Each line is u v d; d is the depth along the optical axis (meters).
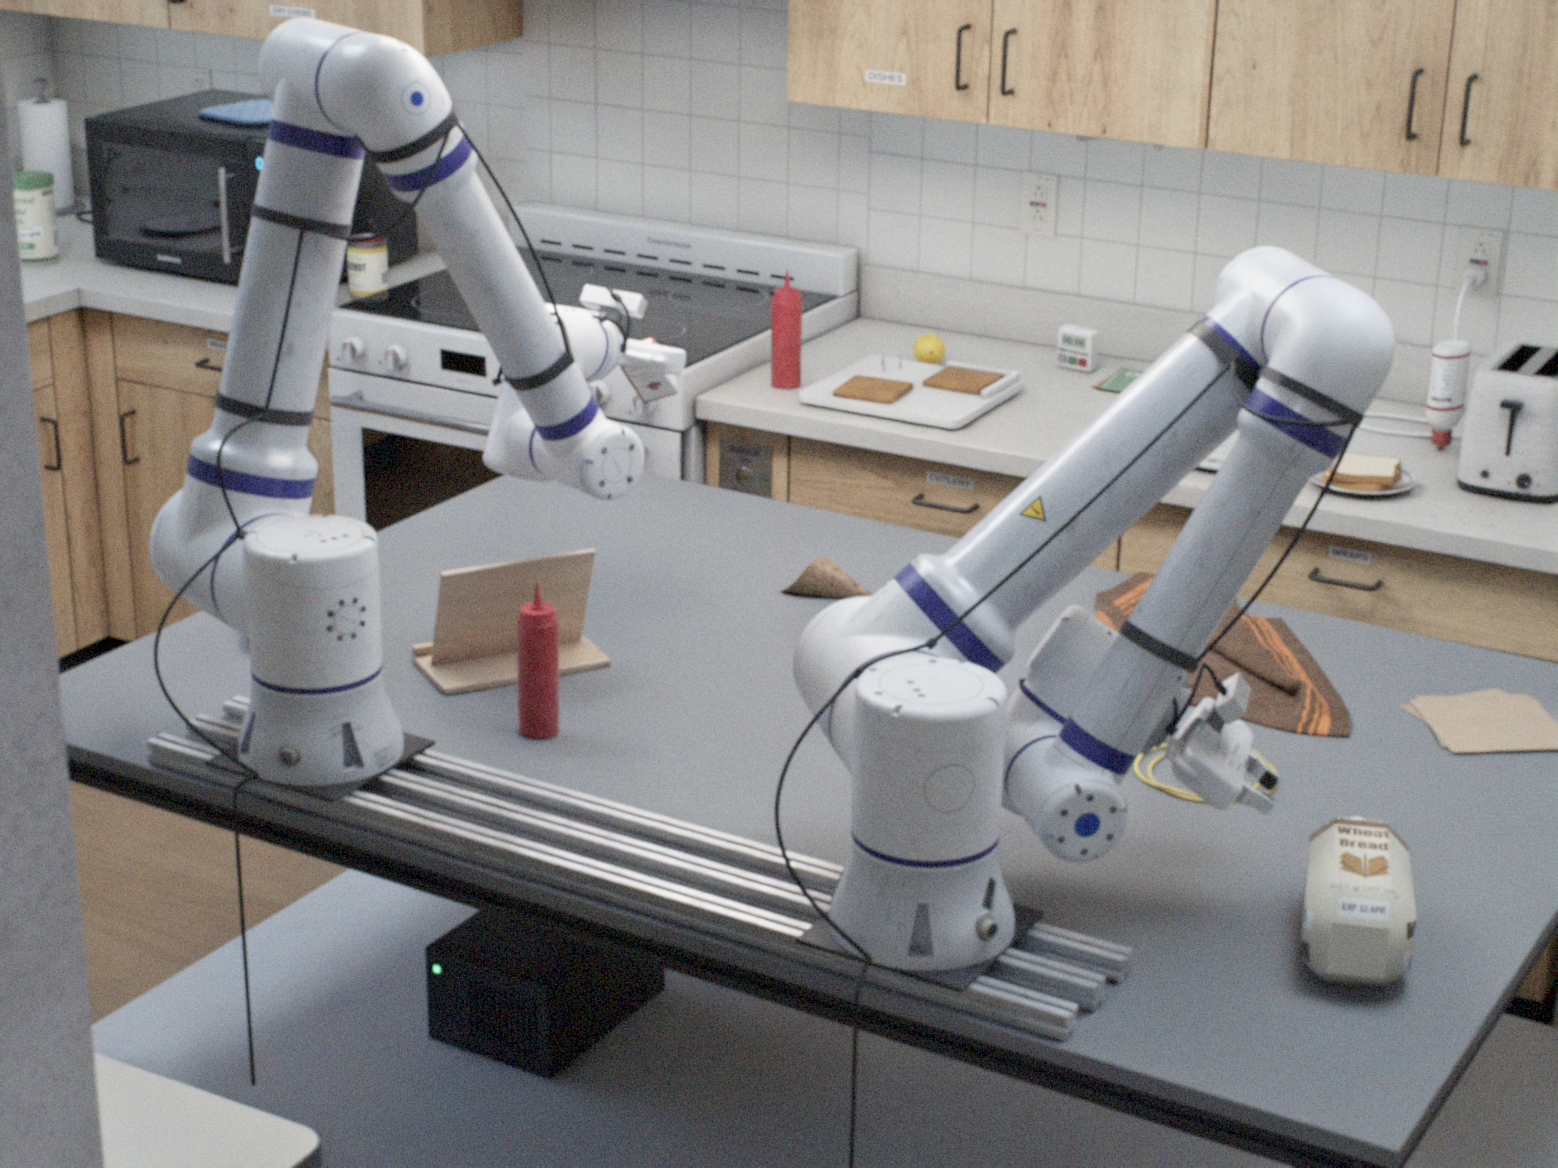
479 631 3.475
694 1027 3.663
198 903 4.465
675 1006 3.717
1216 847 3.036
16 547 1.204
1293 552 3.987
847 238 4.878
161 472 5.111
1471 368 4.356
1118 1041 2.624
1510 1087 3.549
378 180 5.095
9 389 1.181
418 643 3.584
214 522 3.143
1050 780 2.772
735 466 4.438
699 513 4.110
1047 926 2.786
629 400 4.426
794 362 4.428
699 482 4.481
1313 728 3.350
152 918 4.412
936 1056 3.601
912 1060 3.590
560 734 3.307
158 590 5.219
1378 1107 2.516
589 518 4.079
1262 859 3.009
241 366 3.132
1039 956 2.773
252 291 3.118
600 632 3.633
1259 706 3.416
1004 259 4.732
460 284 3.155
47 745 1.248
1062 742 2.790
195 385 4.994
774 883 2.869
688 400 4.392
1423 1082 2.560
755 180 4.936
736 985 2.821
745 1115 3.453
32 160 5.542
